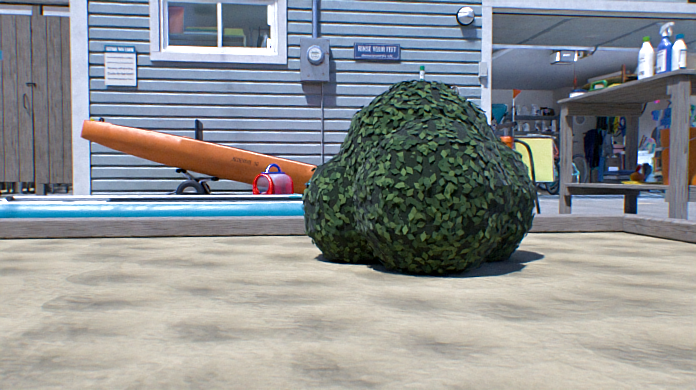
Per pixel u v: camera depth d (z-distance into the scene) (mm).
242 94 6403
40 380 870
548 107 15439
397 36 6597
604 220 3142
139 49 6240
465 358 972
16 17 6491
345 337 1096
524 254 2263
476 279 1713
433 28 6630
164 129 6316
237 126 6395
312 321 1216
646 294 1505
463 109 1918
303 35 6460
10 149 6529
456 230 1679
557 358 974
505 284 1635
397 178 1706
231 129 6404
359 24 6539
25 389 834
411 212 1681
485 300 1424
